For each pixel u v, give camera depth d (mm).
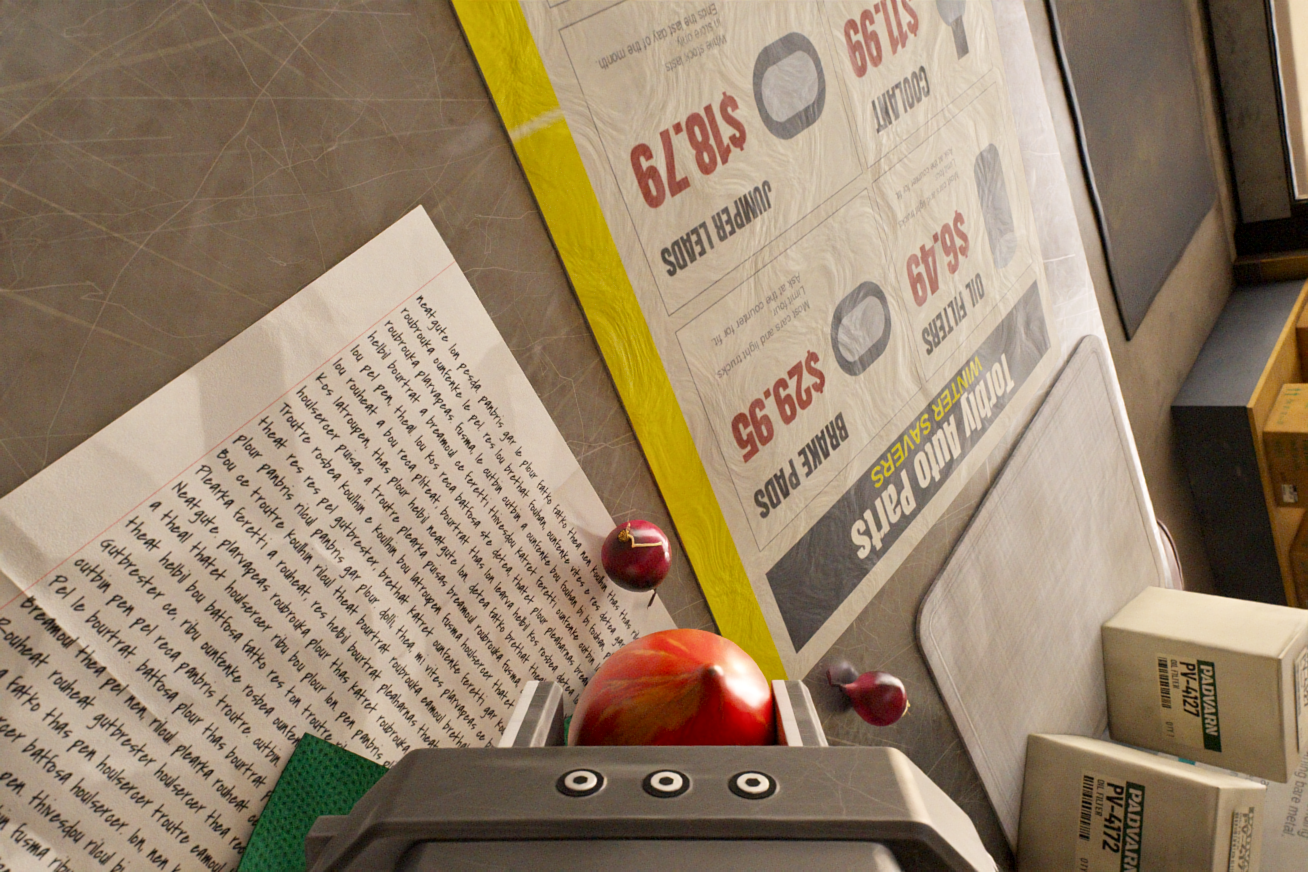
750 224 408
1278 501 3522
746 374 412
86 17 247
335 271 290
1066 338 634
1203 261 3639
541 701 231
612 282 362
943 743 549
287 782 286
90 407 250
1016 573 596
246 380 274
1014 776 604
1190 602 700
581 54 346
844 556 466
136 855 261
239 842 279
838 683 477
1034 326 596
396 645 309
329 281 289
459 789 169
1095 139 2950
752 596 425
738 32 397
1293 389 3484
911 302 494
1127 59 3070
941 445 520
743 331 410
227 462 271
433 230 312
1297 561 3662
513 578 339
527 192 337
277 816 284
